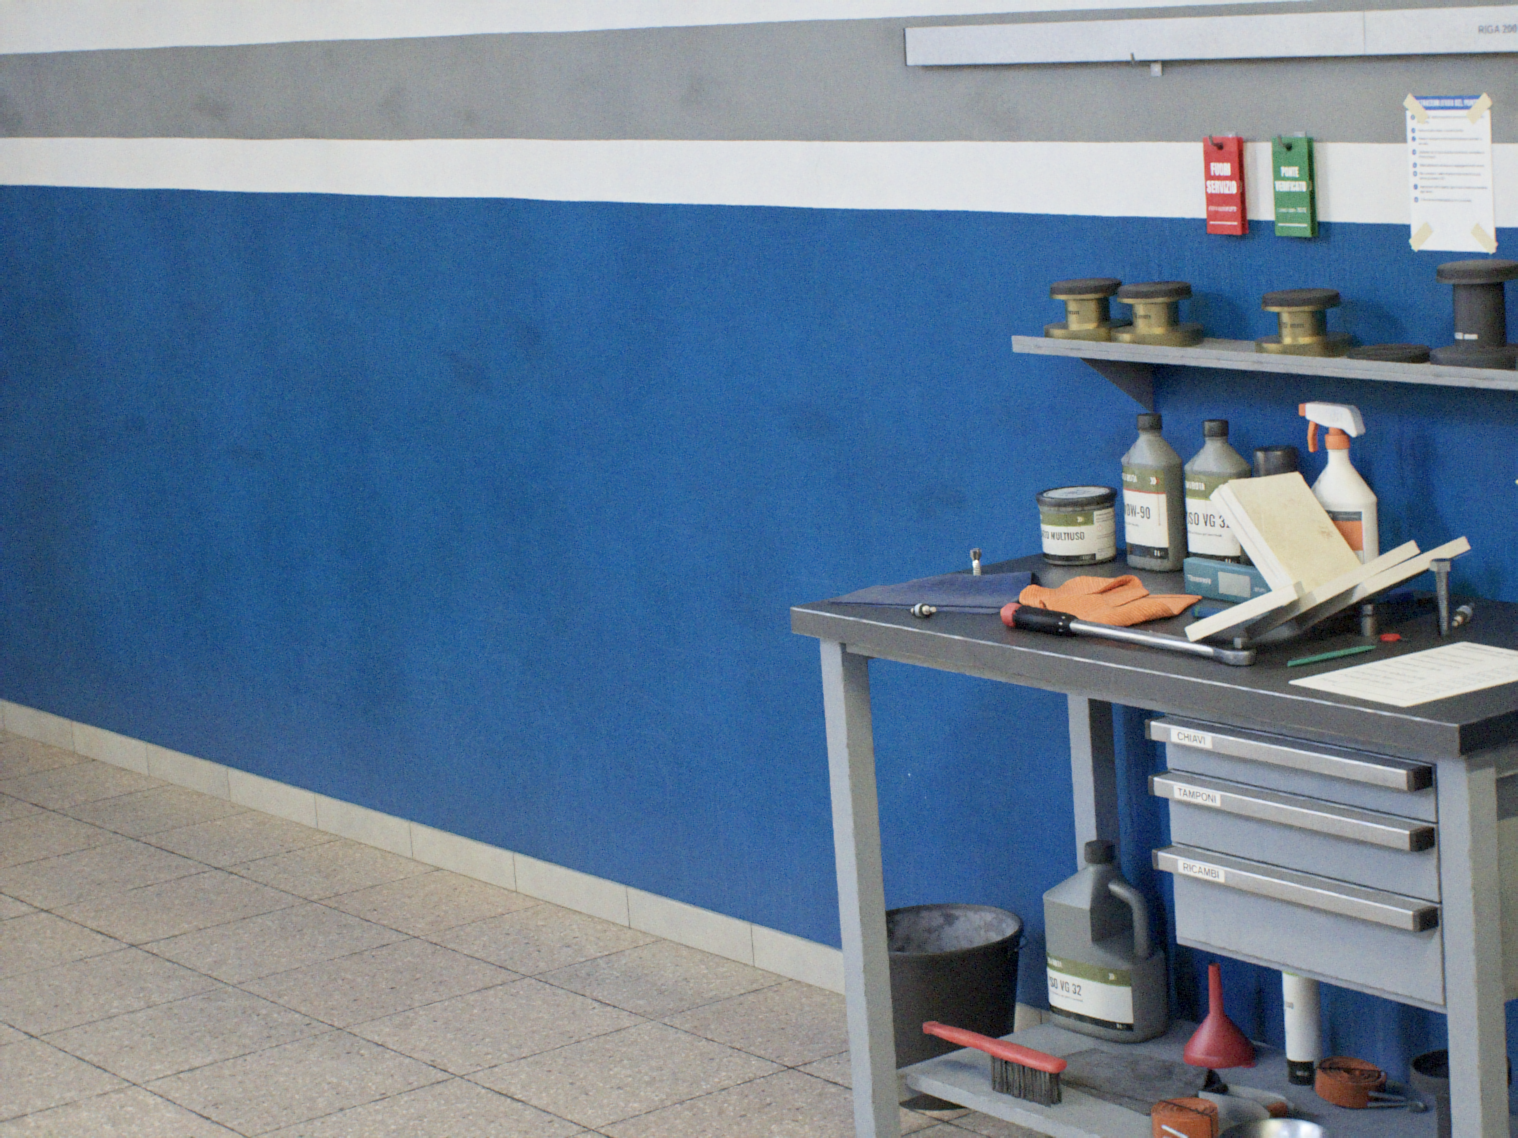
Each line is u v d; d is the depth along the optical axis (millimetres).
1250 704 4447
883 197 5833
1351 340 4976
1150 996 5376
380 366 7240
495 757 7130
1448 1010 4307
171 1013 6474
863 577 6048
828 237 5970
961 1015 5584
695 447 6386
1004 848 5861
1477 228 4810
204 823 7899
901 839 6084
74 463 8478
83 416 8396
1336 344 4938
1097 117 5385
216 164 7660
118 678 8480
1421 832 4281
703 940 6604
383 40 7019
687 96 6227
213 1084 6042
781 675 6289
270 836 7735
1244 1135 4875
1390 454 5012
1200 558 5053
